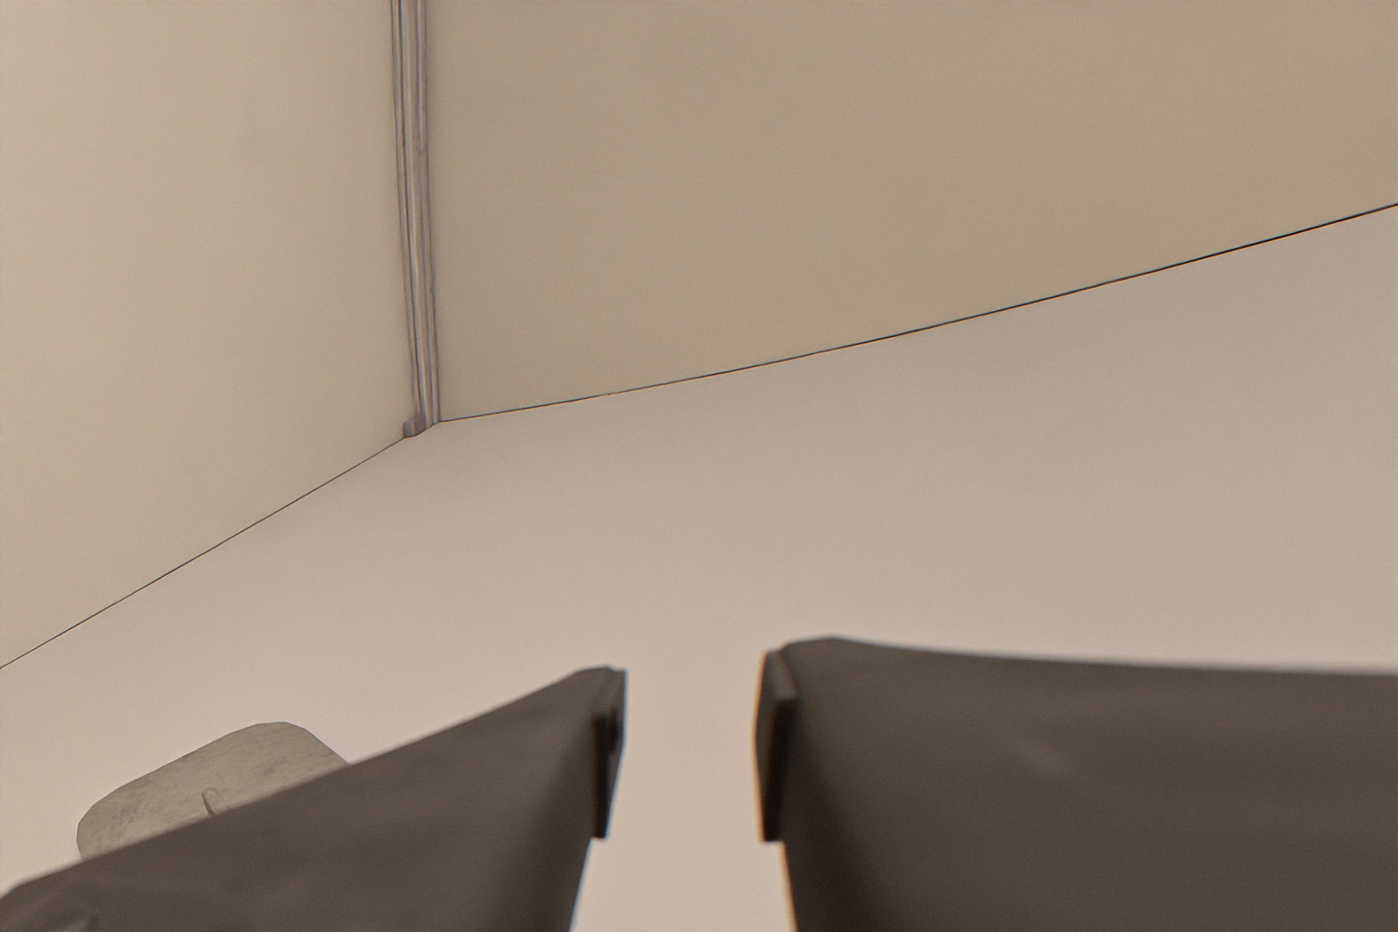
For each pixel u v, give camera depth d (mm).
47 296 655
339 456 838
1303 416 317
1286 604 256
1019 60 448
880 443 421
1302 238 412
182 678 564
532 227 665
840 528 374
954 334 484
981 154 467
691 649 345
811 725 51
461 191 704
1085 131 442
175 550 810
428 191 731
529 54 615
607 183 606
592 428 626
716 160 549
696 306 593
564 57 597
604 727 64
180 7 612
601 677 75
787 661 66
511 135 648
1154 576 281
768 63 514
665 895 248
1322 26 398
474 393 792
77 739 552
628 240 610
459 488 647
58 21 586
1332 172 408
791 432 473
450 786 53
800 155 517
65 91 603
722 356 594
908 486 379
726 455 485
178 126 642
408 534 610
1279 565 268
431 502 649
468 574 504
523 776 52
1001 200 468
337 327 771
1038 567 304
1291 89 406
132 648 667
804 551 370
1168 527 297
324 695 451
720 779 278
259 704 477
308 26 652
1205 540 286
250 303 726
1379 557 259
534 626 416
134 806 414
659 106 563
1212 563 277
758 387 548
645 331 629
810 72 502
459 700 388
